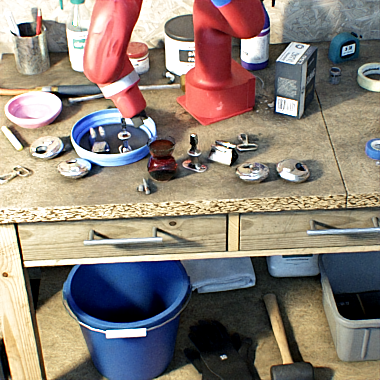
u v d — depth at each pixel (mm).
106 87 1664
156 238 1742
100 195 1716
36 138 1881
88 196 1714
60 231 1769
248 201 1705
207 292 2431
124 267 2246
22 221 1707
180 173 1770
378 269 2355
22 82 2072
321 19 2180
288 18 2174
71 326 2336
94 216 1708
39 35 2049
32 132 1899
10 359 1988
